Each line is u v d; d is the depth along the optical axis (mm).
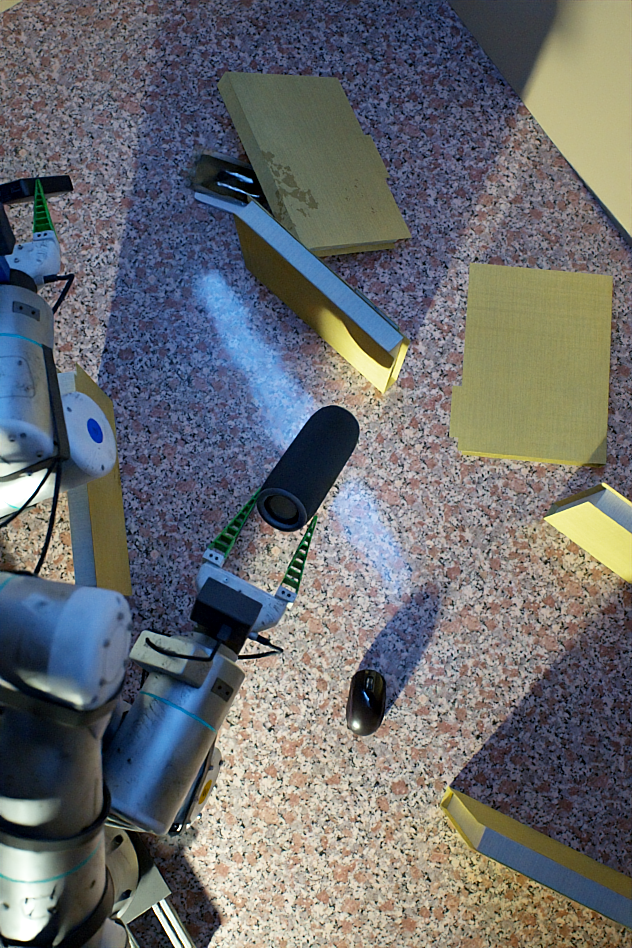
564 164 1431
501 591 1312
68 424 932
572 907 1237
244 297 1390
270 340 1378
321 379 1367
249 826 1254
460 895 1239
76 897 756
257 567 1317
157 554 1320
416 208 1417
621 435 1354
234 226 1411
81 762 712
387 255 1403
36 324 932
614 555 1244
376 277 1397
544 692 1287
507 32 1376
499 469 1344
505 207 1418
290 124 1326
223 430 1353
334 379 1368
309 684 1288
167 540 1324
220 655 958
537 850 1061
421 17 1476
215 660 955
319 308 1244
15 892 735
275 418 1357
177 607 1306
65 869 736
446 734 1277
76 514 1112
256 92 1312
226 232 1409
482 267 1368
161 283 1394
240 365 1371
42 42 1465
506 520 1331
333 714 1281
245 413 1358
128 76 1455
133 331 1380
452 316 1386
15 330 908
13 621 676
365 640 1299
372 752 1272
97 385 1258
